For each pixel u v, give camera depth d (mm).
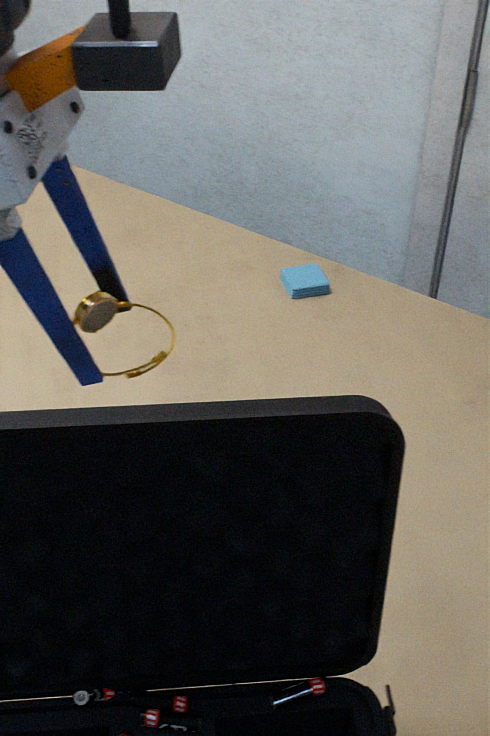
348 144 1650
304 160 1724
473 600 1021
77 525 704
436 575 1046
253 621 786
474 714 915
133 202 1668
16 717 791
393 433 679
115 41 429
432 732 899
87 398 1261
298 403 678
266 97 1703
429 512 1118
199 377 1300
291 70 1643
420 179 1583
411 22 1467
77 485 685
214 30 1697
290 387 1289
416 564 1057
